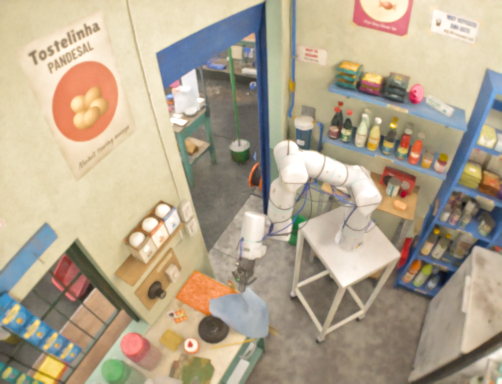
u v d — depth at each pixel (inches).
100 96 30.08
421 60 56.16
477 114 51.30
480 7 42.16
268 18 62.86
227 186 129.86
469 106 56.45
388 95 58.62
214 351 50.19
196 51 50.19
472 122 54.29
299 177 45.29
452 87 56.09
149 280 48.41
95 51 27.26
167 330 52.80
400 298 90.95
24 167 24.31
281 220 53.04
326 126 80.12
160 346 50.73
